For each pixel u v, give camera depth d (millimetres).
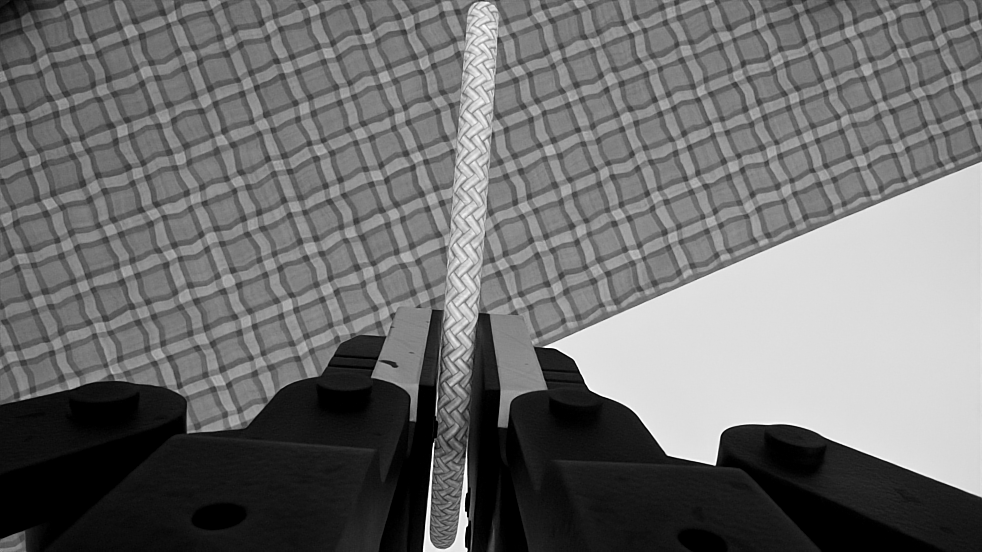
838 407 559
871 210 565
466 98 104
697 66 559
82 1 533
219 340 531
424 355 83
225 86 537
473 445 90
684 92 558
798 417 557
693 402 552
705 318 555
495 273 545
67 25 532
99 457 52
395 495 64
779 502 57
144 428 55
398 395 67
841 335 561
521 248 547
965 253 568
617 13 556
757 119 561
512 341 92
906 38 569
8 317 523
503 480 66
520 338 94
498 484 68
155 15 536
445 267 543
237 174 536
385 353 82
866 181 564
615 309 550
